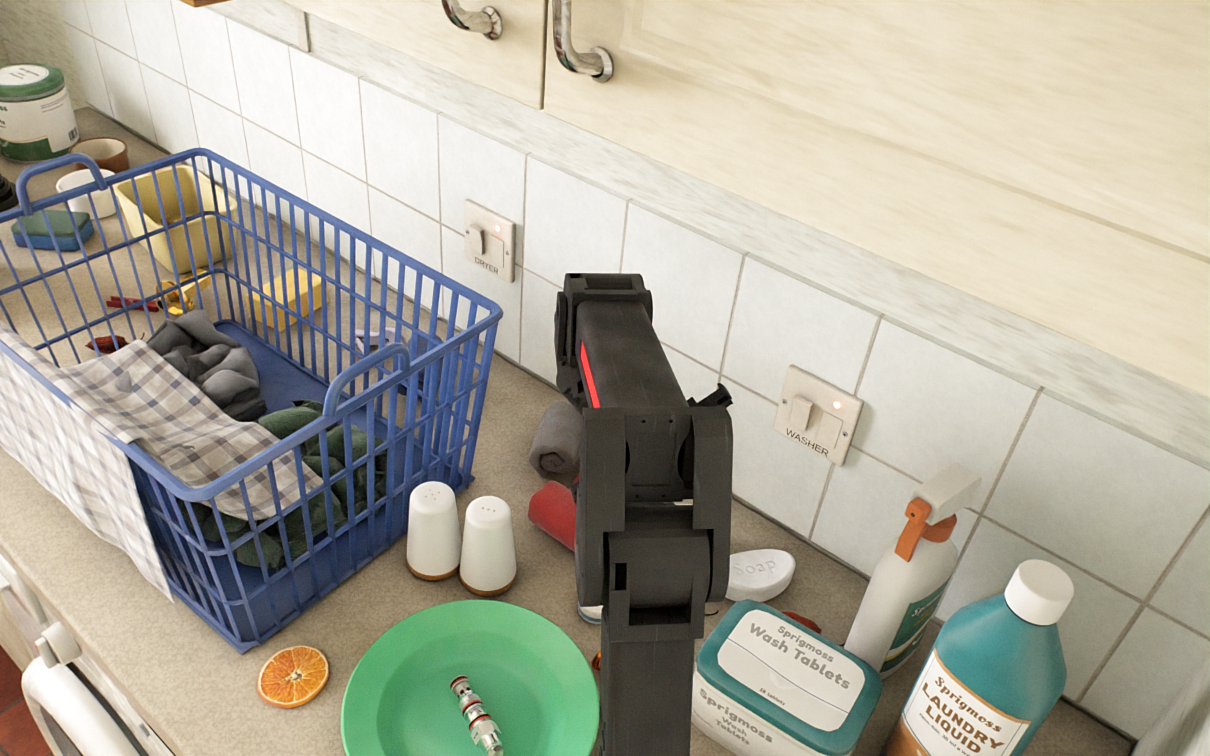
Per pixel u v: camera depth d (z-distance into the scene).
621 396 0.563
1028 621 0.675
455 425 1.076
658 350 0.627
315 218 1.458
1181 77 0.373
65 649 1.034
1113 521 0.813
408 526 0.964
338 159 1.344
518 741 0.848
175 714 0.849
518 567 1.008
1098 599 0.857
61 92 1.603
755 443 1.054
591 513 0.527
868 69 0.456
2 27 1.951
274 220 1.532
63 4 1.698
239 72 1.413
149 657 0.892
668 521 0.546
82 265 1.392
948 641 0.730
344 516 0.990
